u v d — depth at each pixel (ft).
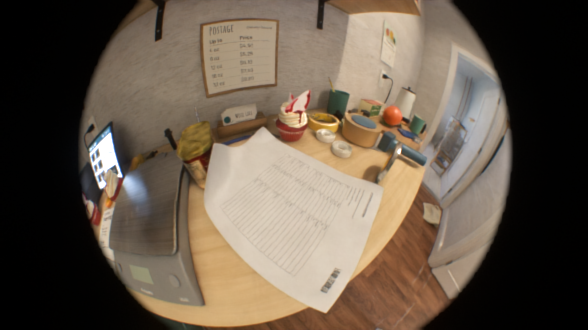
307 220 0.487
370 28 1.039
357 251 0.363
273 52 0.896
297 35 0.892
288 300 0.214
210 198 0.460
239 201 0.531
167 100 0.659
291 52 1.001
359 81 1.659
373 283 1.472
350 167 0.763
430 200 3.169
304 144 0.932
